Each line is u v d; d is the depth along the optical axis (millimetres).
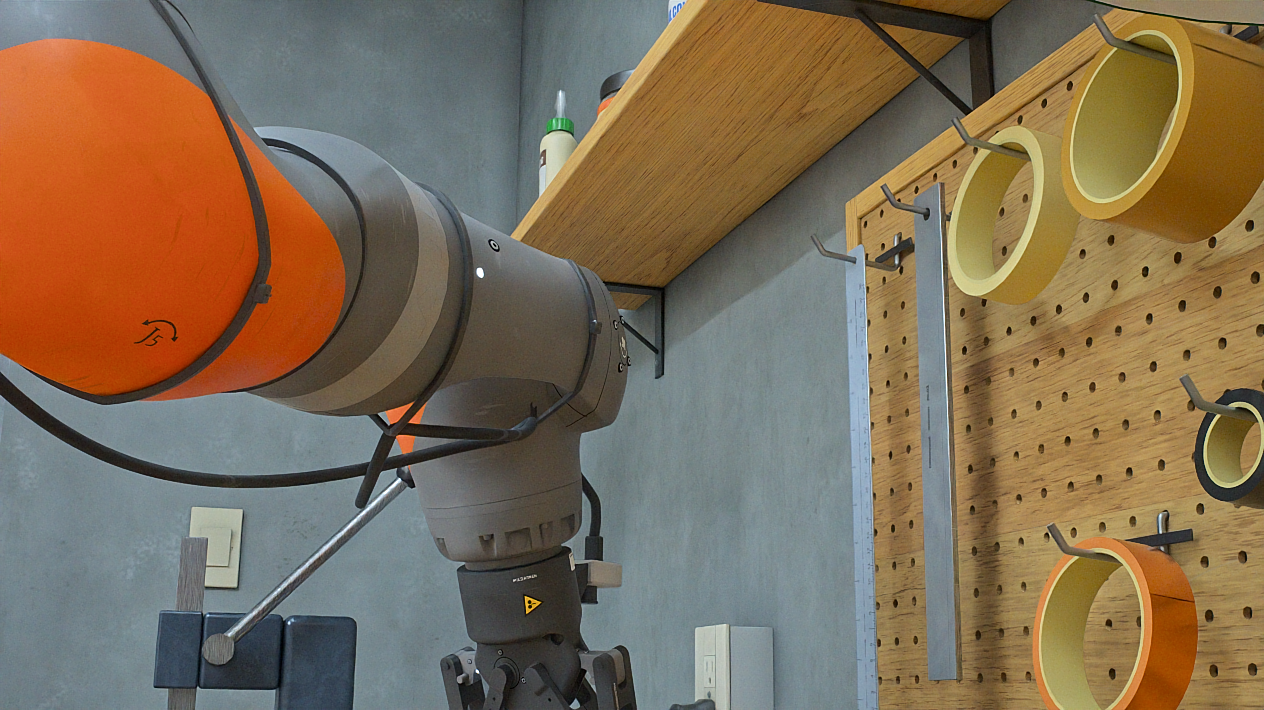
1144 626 619
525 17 2376
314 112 2244
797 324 1188
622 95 1077
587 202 1278
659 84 1032
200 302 481
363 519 1303
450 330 709
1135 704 618
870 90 1038
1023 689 787
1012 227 839
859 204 1031
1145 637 616
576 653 867
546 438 845
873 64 996
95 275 453
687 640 1376
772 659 1176
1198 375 671
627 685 863
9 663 1919
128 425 2042
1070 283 778
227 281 487
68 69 453
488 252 744
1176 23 612
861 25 938
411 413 727
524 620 856
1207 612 653
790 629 1149
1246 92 599
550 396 827
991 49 925
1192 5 298
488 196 2305
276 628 1289
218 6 2234
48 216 444
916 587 912
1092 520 741
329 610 2072
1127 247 732
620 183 1230
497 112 2346
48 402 2014
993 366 847
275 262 509
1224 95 595
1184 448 676
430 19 2346
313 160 606
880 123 1071
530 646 879
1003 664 809
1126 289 730
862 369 933
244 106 2209
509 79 2367
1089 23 821
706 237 1371
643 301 1591
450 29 2354
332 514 2106
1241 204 614
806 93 1044
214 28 2223
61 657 1942
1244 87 600
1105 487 733
